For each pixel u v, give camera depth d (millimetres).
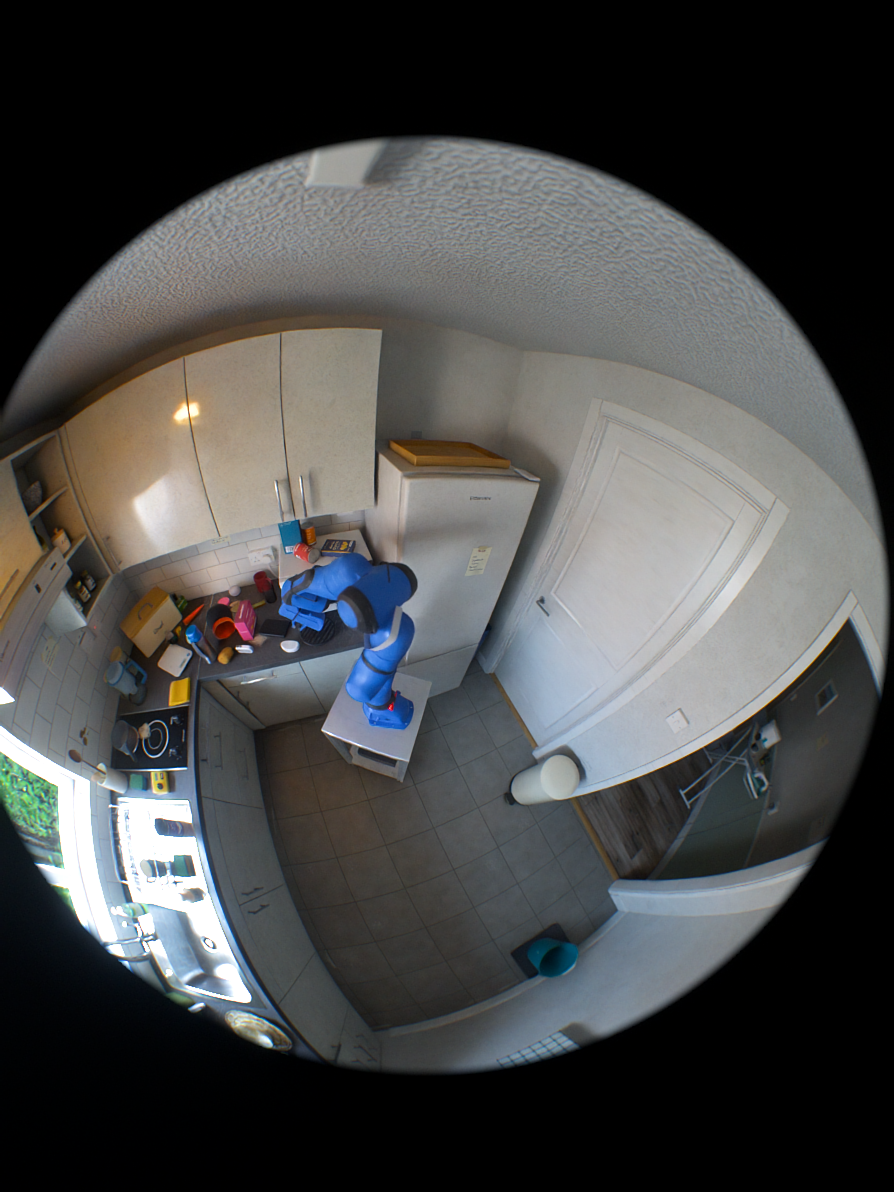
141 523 592
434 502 788
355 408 731
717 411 315
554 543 1254
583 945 489
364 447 850
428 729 1797
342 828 1223
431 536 881
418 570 971
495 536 999
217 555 1147
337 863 1045
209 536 800
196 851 408
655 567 799
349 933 685
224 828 648
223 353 392
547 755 1555
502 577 1211
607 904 728
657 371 431
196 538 773
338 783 1436
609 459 859
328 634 1179
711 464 420
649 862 889
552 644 1485
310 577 693
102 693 561
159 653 927
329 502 952
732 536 453
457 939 706
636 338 309
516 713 1935
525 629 1707
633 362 480
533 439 1164
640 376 515
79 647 461
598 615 1134
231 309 305
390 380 924
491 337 831
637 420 617
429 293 429
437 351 872
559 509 1144
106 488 410
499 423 1267
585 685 1268
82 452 250
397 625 604
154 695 773
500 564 1136
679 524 653
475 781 1543
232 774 951
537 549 1380
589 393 760
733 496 408
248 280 191
